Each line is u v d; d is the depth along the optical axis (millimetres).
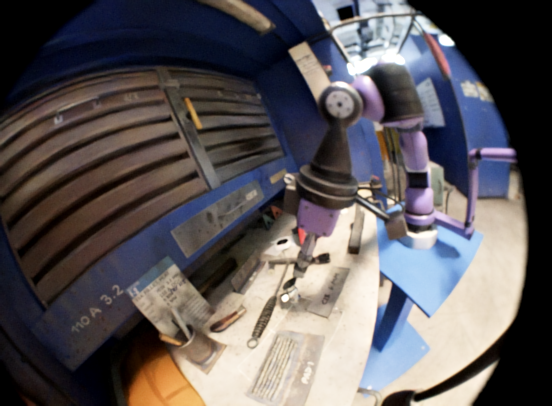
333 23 1806
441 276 189
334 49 385
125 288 292
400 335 605
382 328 574
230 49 393
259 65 583
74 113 168
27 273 111
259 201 664
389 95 55
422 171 217
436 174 506
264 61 571
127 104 282
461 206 868
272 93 756
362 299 259
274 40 389
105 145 259
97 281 244
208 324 382
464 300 362
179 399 196
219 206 507
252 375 221
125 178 340
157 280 345
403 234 113
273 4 154
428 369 292
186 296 379
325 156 117
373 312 222
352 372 154
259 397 172
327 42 371
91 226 257
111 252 286
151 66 287
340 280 326
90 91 179
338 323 245
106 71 184
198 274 664
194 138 443
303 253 190
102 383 200
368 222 462
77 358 156
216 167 573
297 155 931
